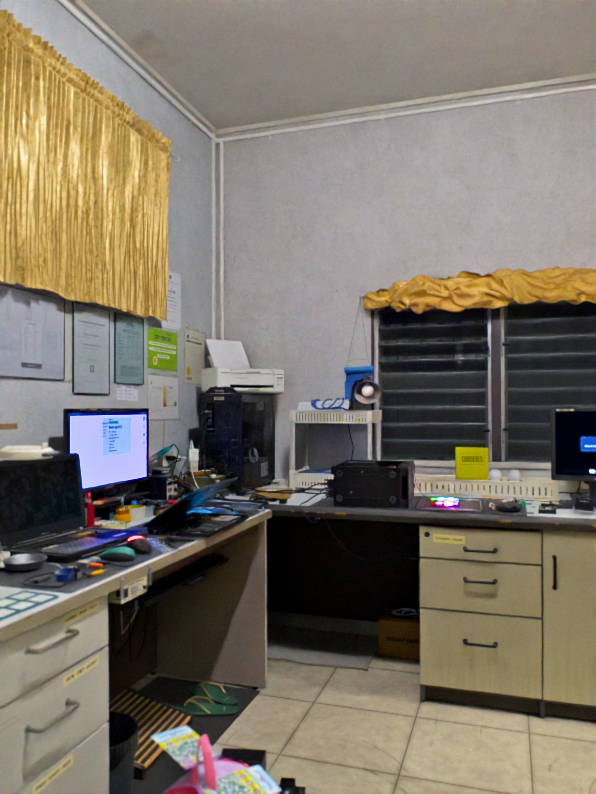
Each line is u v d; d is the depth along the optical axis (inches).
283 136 135.02
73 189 90.38
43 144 83.84
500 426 121.05
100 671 61.36
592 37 104.42
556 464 107.73
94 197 94.82
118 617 98.60
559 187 118.00
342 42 105.91
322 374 131.89
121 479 98.22
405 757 83.26
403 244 126.92
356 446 129.53
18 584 59.83
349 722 92.68
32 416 85.48
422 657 97.72
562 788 76.13
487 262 121.89
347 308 130.37
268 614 135.12
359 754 84.06
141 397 111.05
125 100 106.85
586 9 96.99
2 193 77.54
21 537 74.55
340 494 101.48
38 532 77.03
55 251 86.83
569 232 117.40
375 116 128.02
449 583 96.57
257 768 50.32
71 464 83.90
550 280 113.88
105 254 97.34
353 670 111.13
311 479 122.34
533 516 92.26
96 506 91.45
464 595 95.87
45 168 84.61
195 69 114.22
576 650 90.96
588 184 116.46
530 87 119.04
